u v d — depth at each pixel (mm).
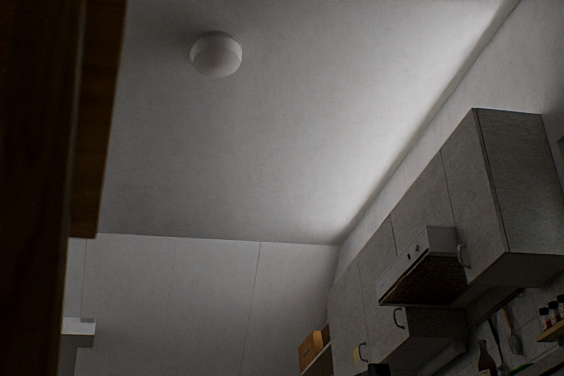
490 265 3045
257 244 5539
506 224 3007
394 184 4828
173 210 5060
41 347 380
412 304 3747
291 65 3877
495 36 3771
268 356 5892
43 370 375
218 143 4428
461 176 3314
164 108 4109
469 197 3235
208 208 5069
